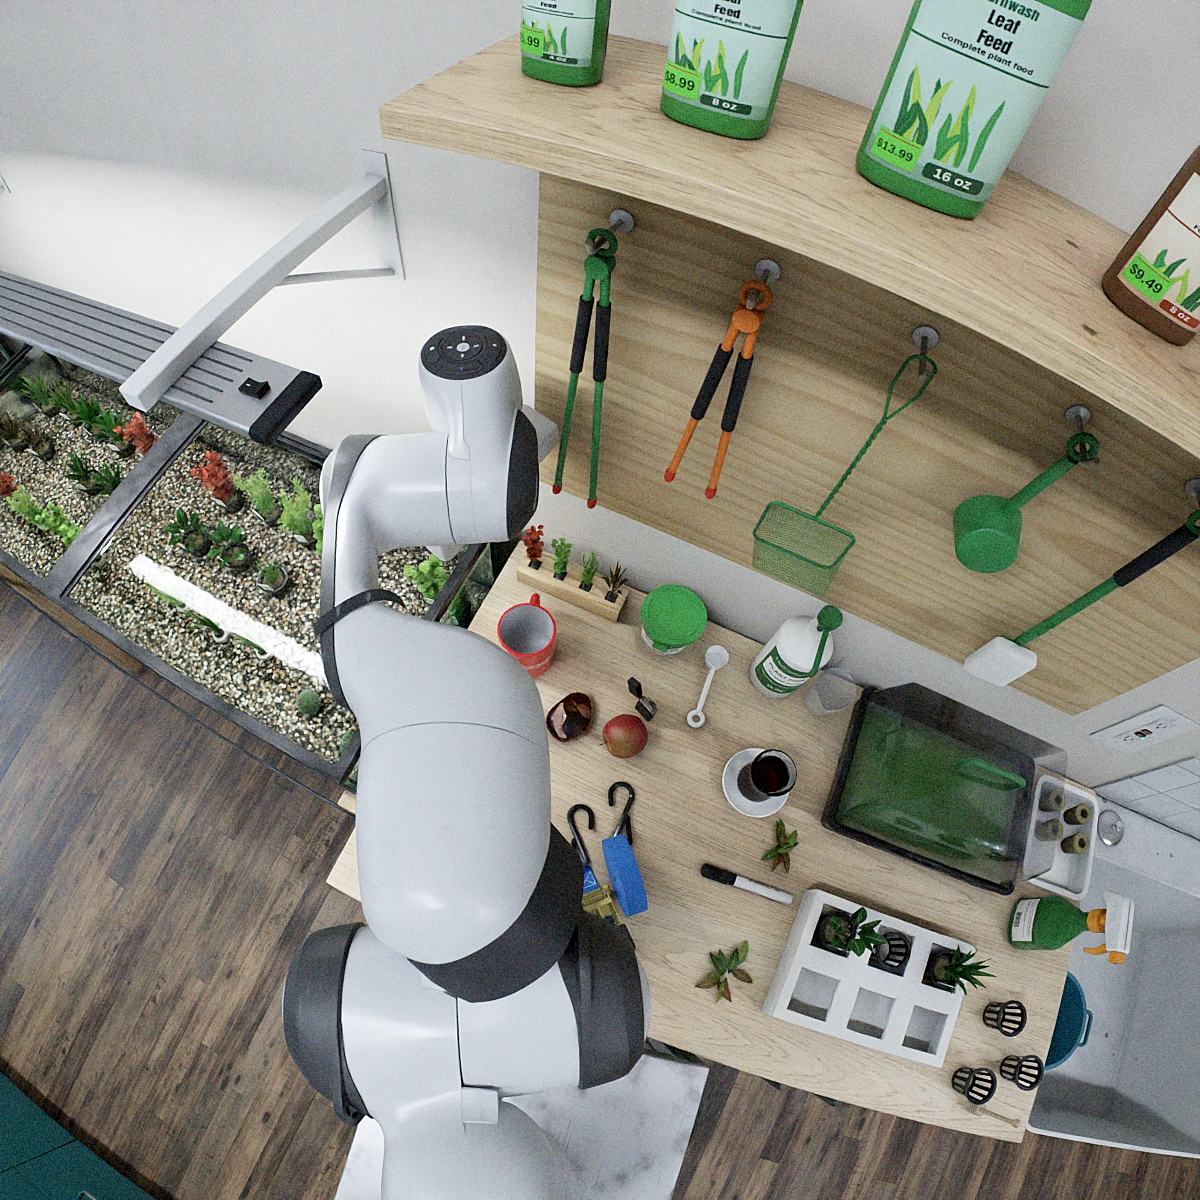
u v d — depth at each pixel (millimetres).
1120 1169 1250
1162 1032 927
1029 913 777
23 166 707
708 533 824
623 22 362
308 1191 1185
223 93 515
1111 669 674
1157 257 238
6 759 1578
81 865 1483
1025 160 328
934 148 256
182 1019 1345
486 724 326
